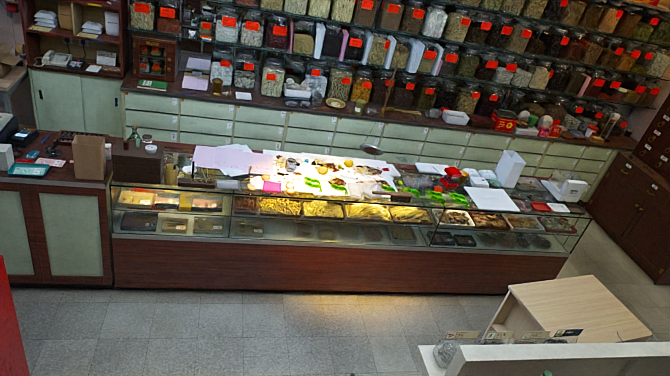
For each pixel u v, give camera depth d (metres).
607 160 5.551
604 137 5.584
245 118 4.428
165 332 3.182
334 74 4.709
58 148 3.048
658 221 4.901
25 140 2.976
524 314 3.204
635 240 5.146
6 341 1.625
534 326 3.124
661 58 5.207
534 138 5.153
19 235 2.960
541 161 5.379
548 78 5.094
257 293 3.640
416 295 3.996
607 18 4.815
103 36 4.123
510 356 1.748
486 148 5.162
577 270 4.799
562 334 2.138
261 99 4.452
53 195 2.845
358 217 3.412
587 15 4.755
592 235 5.440
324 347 3.356
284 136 4.611
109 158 3.061
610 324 3.085
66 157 2.987
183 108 4.266
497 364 1.778
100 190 2.870
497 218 3.772
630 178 5.259
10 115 3.010
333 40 4.434
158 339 3.127
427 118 4.936
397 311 3.796
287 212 3.275
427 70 4.775
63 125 4.406
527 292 3.177
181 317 3.309
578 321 3.043
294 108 4.443
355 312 3.692
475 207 3.928
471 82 5.094
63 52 4.311
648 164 5.269
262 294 3.643
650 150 5.258
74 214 2.945
